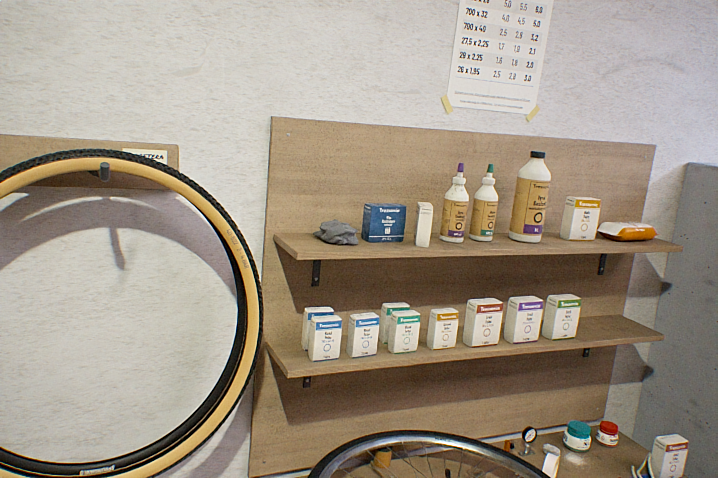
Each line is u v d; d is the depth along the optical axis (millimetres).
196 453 1618
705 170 2048
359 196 1618
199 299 1525
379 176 1629
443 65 1650
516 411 2031
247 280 1386
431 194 1707
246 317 1429
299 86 1504
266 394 1641
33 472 1310
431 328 1649
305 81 1507
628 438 2133
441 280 1789
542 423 2093
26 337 1385
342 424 1763
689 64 2009
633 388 2268
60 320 1406
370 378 1766
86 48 1302
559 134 1863
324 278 1632
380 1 1538
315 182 1558
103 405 1490
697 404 2079
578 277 2006
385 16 1553
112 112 1350
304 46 1486
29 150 1284
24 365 1397
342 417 1757
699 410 2073
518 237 1723
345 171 1585
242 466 1682
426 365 1838
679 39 1967
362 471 1790
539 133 1832
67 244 1375
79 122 1329
